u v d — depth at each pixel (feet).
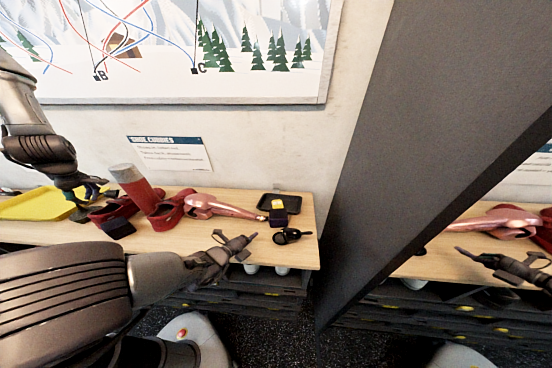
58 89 1.815
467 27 0.616
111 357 1.238
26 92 0.906
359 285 1.360
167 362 1.748
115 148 2.334
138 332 3.190
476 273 0.476
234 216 1.897
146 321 3.343
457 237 0.537
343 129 1.842
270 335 3.139
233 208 1.843
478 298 0.466
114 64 1.600
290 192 2.465
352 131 1.847
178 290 2.754
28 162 0.931
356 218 1.530
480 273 0.466
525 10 0.456
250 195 2.400
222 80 1.601
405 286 0.755
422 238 0.681
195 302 3.284
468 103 0.591
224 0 1.244
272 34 1.345
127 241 1.674
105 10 1.346
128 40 1.463
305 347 2.989
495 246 0.436
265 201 2.249
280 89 1.605
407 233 0.849
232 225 1.865
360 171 1.520
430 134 0.750
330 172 2.250
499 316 0.418
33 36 1.512
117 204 2.002
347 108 1.694
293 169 2.276
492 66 0.525
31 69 1.704
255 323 3.303
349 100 1.644
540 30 0.424
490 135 0.516
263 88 1.613
